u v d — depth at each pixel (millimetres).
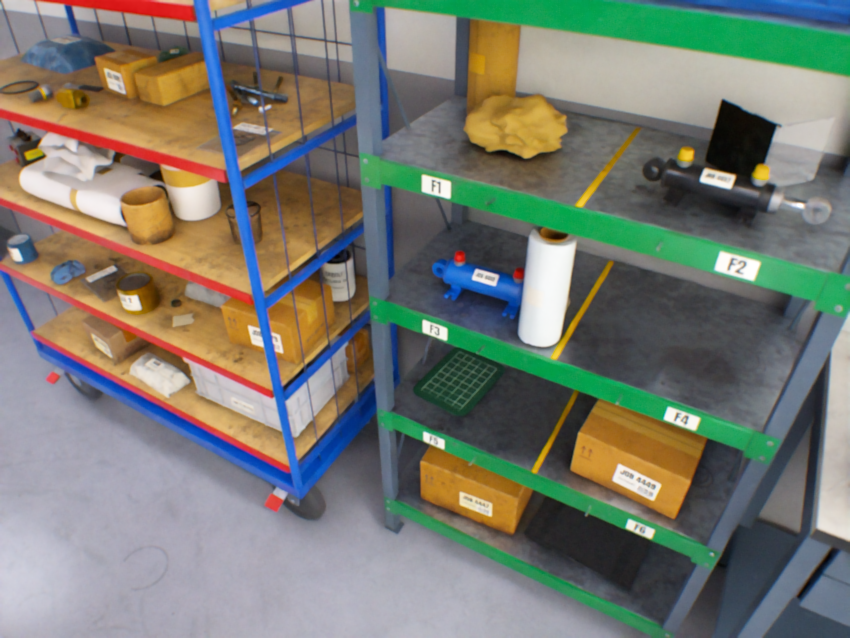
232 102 1503
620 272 1530
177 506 2067
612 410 1481
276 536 1983
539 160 1213
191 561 1909
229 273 1454
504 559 1769
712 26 808
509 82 1320
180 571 1882
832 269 919
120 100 1526
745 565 1662
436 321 1379
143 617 1766
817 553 1031
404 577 1875
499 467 1548
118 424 2351
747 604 1575
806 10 797
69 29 2160
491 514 1791
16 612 1765
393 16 1523
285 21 1689
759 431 1127
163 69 1493
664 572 1713
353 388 2003
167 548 1943
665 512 1406
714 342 1323
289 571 1888
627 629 1745
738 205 1036
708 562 1360
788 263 931
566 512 1865
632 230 1027
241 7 1736
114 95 1556
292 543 1964
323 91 1561
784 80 1183
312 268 1527
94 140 1362
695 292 1466
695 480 1488
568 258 1182
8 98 1557
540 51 1393
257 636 1730
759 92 1217
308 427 1873
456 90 1498
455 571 1891
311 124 1389
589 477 1488
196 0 1003
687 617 1770
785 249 962
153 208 1505
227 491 2117
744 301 1438
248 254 1308
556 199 1087
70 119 1429
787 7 806
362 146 1213
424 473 1827
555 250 1161
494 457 1547
